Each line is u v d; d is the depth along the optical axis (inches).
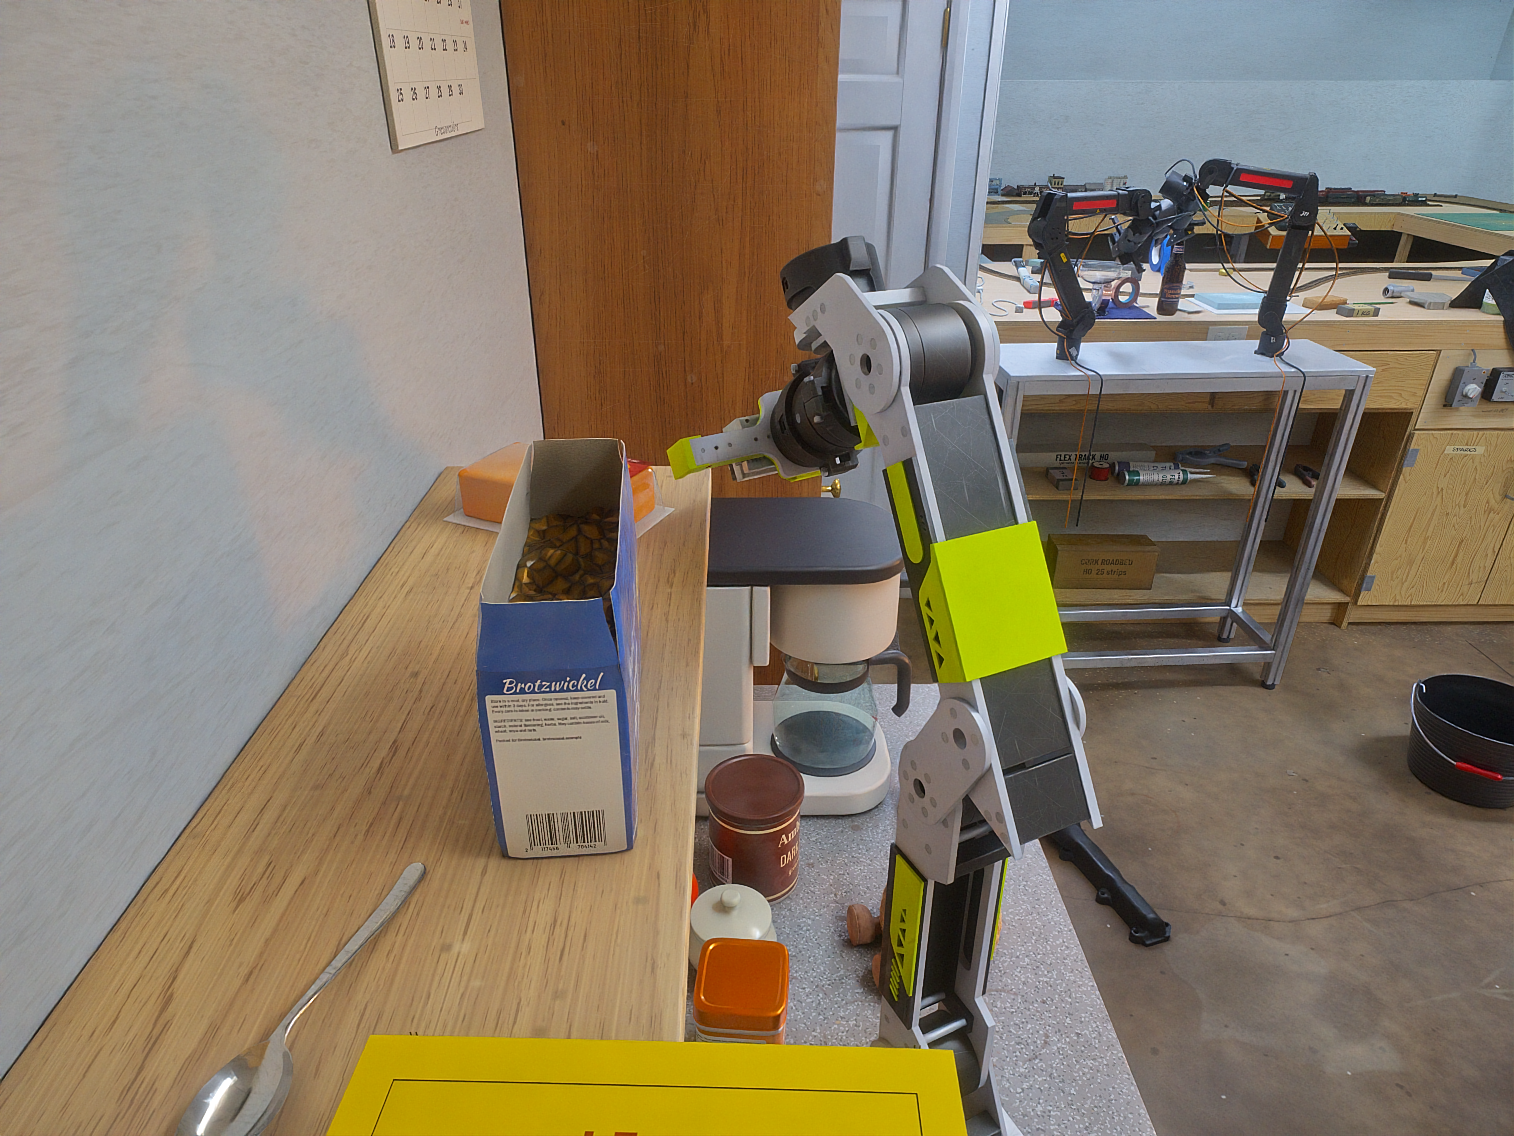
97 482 15.30
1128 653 115.60
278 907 15.81
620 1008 14.16
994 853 23.12
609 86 43.26
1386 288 123.20
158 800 16.87
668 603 24.80
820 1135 10.75
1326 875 91.65
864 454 129.04
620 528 17.00
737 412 50.33
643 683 21.58
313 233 23.16
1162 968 81.94
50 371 14.29
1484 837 96.52
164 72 17.22
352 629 23.52
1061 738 20.83
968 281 118.43
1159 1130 69.58
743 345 48.73
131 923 15.51
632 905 15.89
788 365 49.27
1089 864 90.20
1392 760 107.00
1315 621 133.46
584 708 15.41
